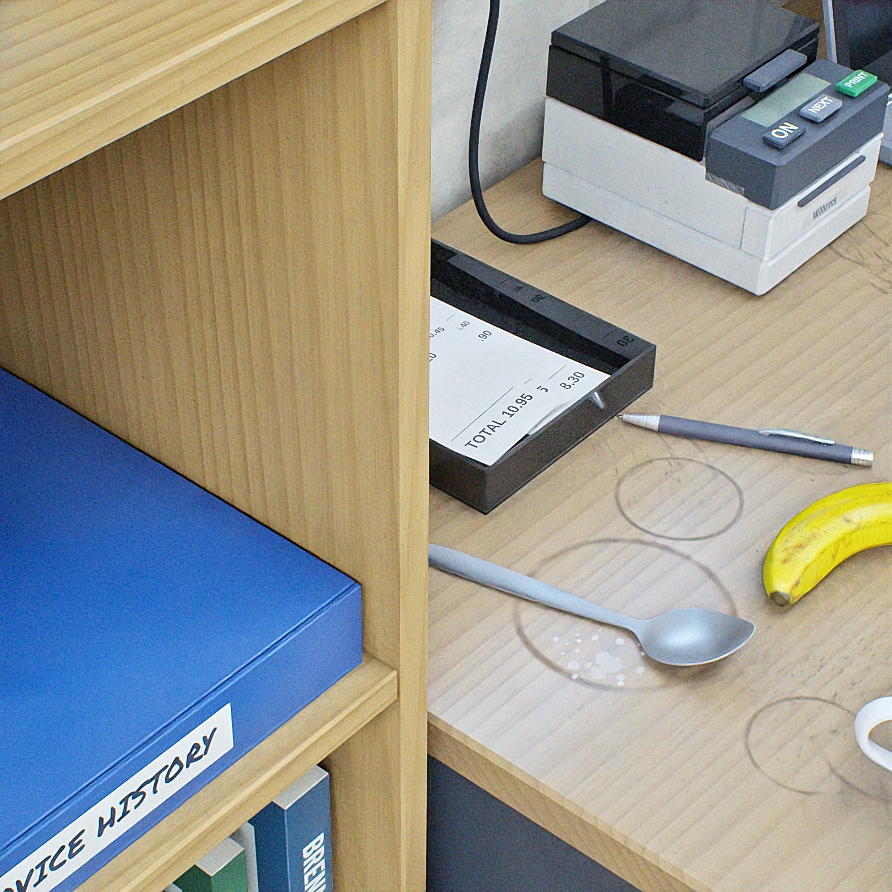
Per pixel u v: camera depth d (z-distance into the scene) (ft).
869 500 3.529
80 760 2.671
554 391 3.871
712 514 3.648
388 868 3.316
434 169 4.396
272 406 2.912
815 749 3.218
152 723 2.723
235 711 2.819
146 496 3.078
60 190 3.006
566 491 3.692
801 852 3.058
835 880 3.018
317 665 2.934
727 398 3.908
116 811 2.697
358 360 2.730
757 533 3.610
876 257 4.283
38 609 2.888
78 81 2.085
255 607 2.896
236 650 2.829
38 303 3.198
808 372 3.973
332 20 2.289
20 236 3.139
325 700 2.970
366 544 2.922
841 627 3.429
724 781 3.165
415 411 2.746
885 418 3.865
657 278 4.215
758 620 3.440
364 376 2.738
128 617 2.878
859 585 3.509
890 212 4.417
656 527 3.619
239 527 3.026
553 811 3.159
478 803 3.349
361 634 2.993
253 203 2.718
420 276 2.622
